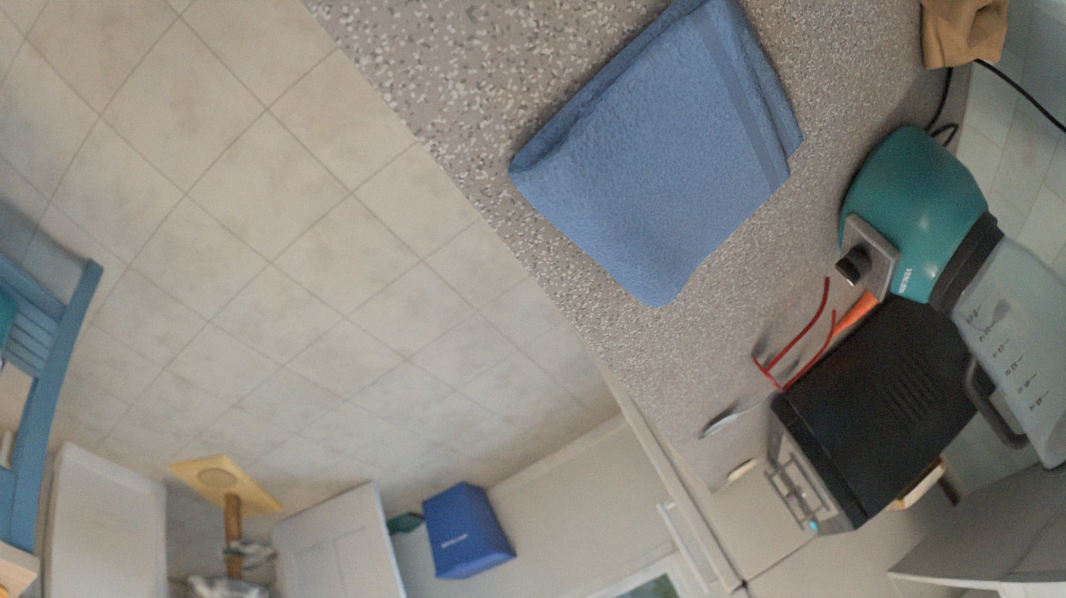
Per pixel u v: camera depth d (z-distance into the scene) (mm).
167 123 852
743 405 666
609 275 327
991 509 485
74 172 784
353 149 1109
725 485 1131
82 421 1249
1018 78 278
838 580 862
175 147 898
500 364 1912
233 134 950
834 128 316
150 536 1417
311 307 1375
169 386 1338
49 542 939
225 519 1712
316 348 1491
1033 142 299
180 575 2473
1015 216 385
